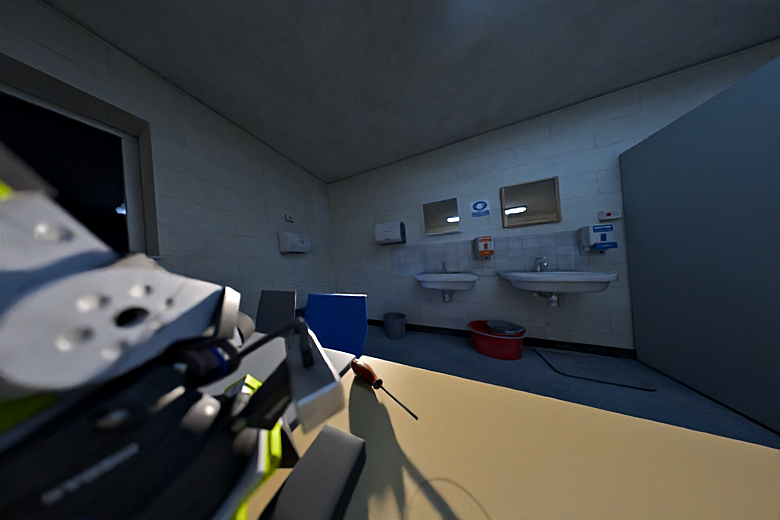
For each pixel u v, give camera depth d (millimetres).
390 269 1789
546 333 1259
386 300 1820
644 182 945
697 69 946
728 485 127
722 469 137
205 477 73
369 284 1905
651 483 130
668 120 993
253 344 107
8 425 52
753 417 656
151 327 70
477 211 1424
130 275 64
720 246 701
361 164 1735
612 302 1111
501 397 218
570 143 1174
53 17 646
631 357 1083
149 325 69
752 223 624
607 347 1127
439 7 689
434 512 120
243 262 1186
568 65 919
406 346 1387
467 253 1463
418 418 194
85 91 694
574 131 1163
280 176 1512
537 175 1254
